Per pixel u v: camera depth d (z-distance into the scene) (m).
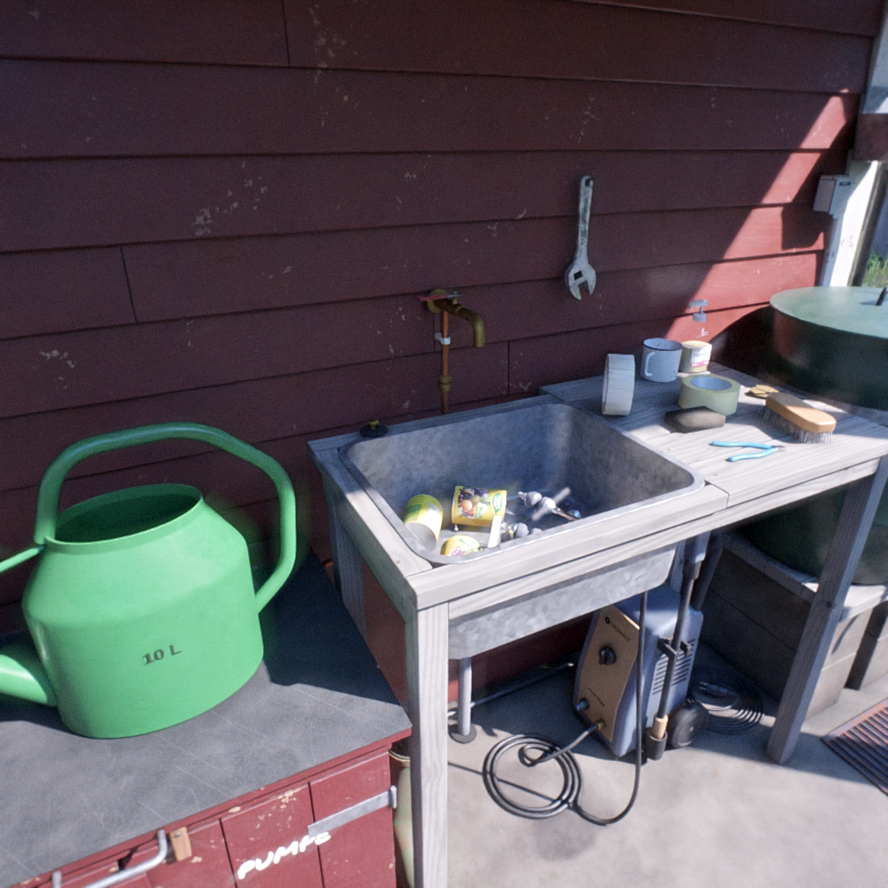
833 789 1.532
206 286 1.071
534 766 1.595
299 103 1.028
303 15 0.983
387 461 1.225
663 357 1.448
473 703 1.736
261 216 1.066
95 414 1.075
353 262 1.169
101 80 0.904
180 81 0.947
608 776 1.569
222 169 1.018
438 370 1.342
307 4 0.981
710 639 1.956
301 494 1.312
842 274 1.798
